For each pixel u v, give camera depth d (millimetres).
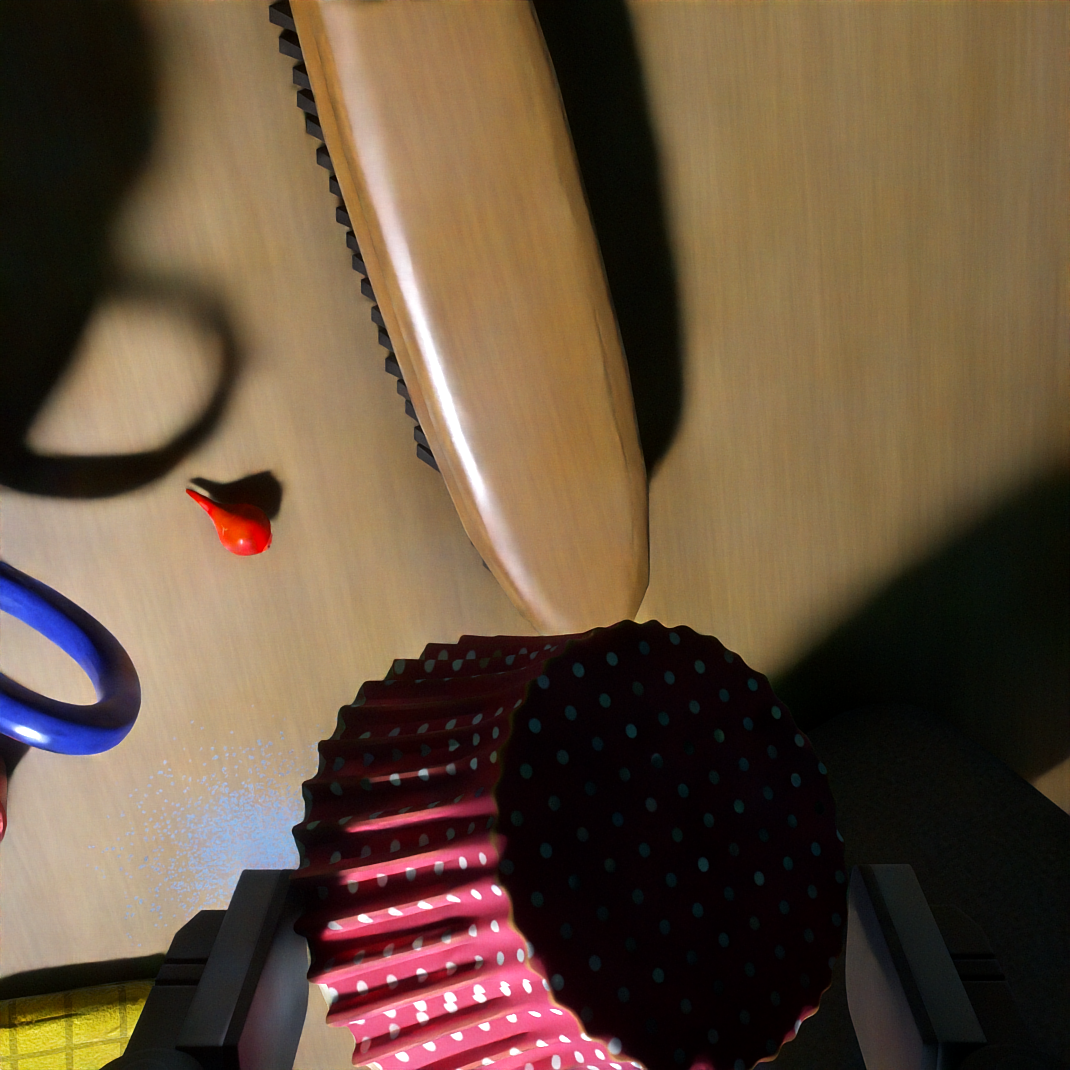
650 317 444
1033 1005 396
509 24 342
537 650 183
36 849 448
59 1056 462
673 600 489
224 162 385
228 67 376
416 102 342
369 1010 171
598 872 162
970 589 530
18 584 378
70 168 373
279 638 447
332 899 176
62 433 400
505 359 375
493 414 380
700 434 466
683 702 178
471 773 164
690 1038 162
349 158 346
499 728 164
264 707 455
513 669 179
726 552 488
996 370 495
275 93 382
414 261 357
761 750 183
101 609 424
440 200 353
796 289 457
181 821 461
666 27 409
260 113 383
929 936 164
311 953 179
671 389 456
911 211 459
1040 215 475
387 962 169
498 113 349
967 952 168
